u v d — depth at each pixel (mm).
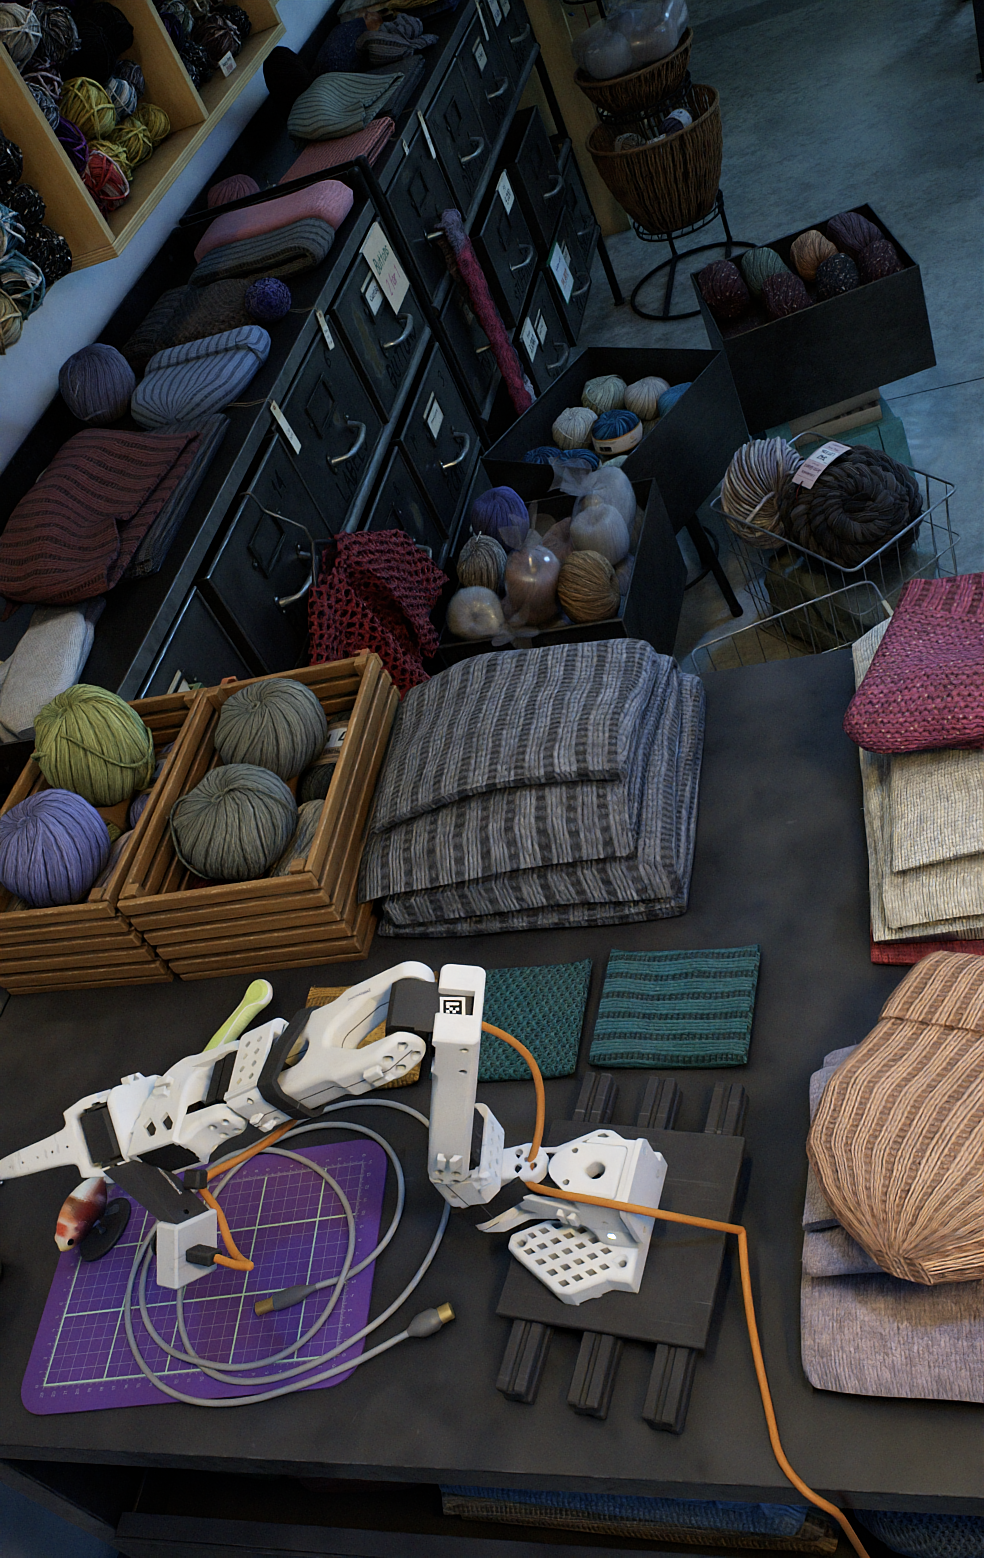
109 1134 808
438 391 2573
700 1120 926
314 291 2210
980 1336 715
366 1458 847
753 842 1081
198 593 1740
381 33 2843
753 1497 773
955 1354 718
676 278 4066
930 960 835
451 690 1180
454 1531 1054
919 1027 793
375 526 2241
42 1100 1172
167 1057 1153
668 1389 789
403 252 2544
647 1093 932
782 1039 947
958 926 916
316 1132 1039
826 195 4085
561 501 2512
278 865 1165
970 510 2835
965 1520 847
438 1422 846
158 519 1758
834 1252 749
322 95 2675
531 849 1052
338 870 1129
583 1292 829
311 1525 1098
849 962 970
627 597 2212
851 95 4529
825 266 2670
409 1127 1011
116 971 1217
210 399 1974
